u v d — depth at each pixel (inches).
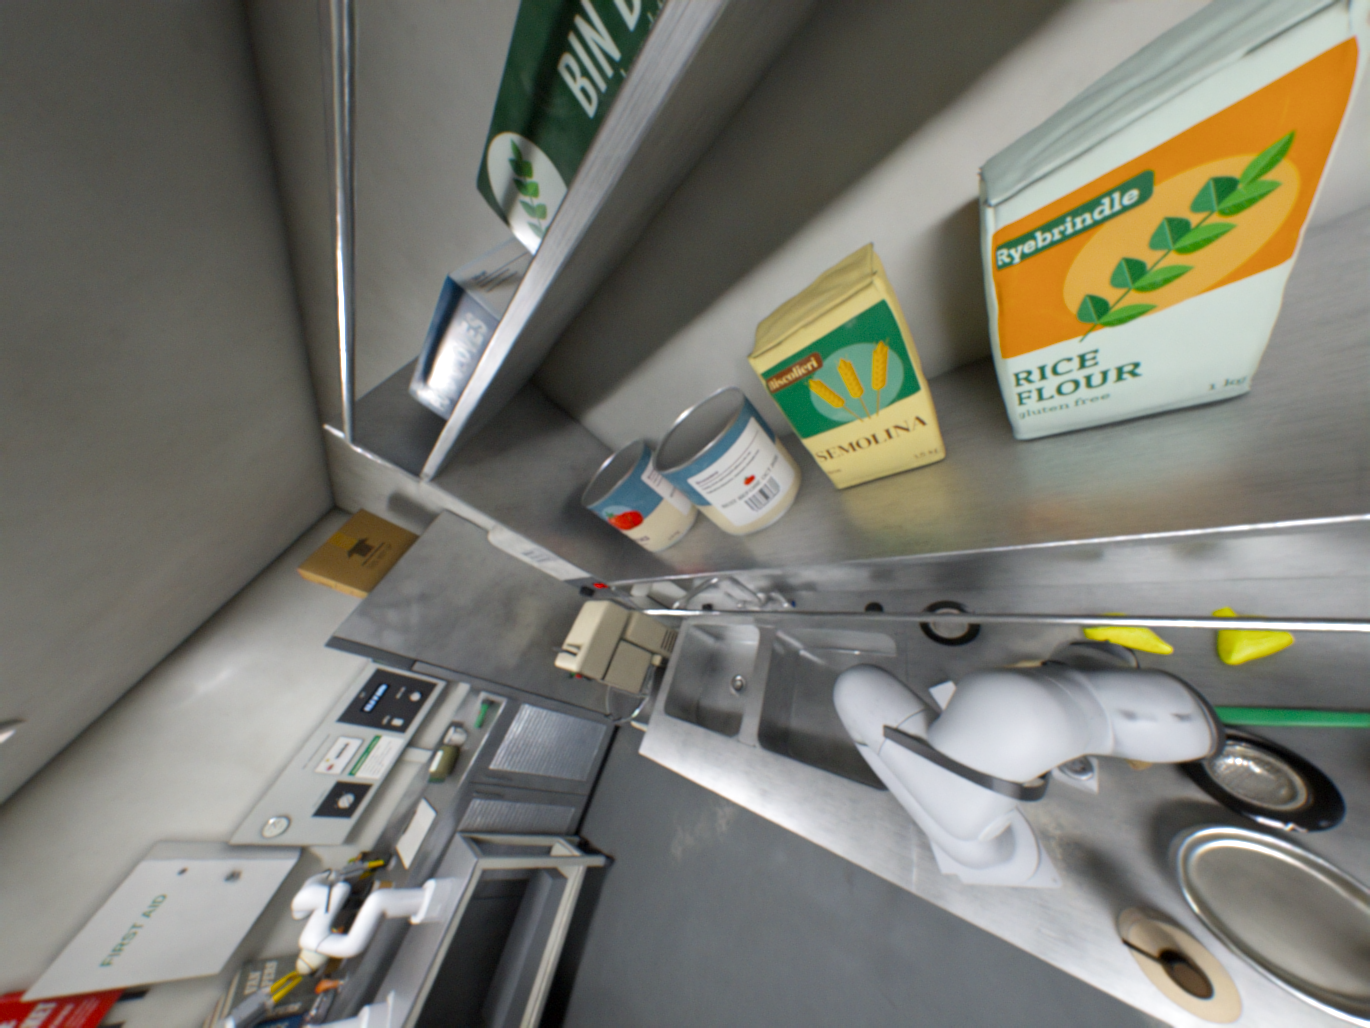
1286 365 8.55
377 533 50.77
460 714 82.51
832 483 16.58
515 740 76.48
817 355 11.09
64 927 47.27
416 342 24.40
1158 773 18.87
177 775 55.21
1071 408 10.24
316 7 11.84
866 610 34.44
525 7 6.24
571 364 22.08
